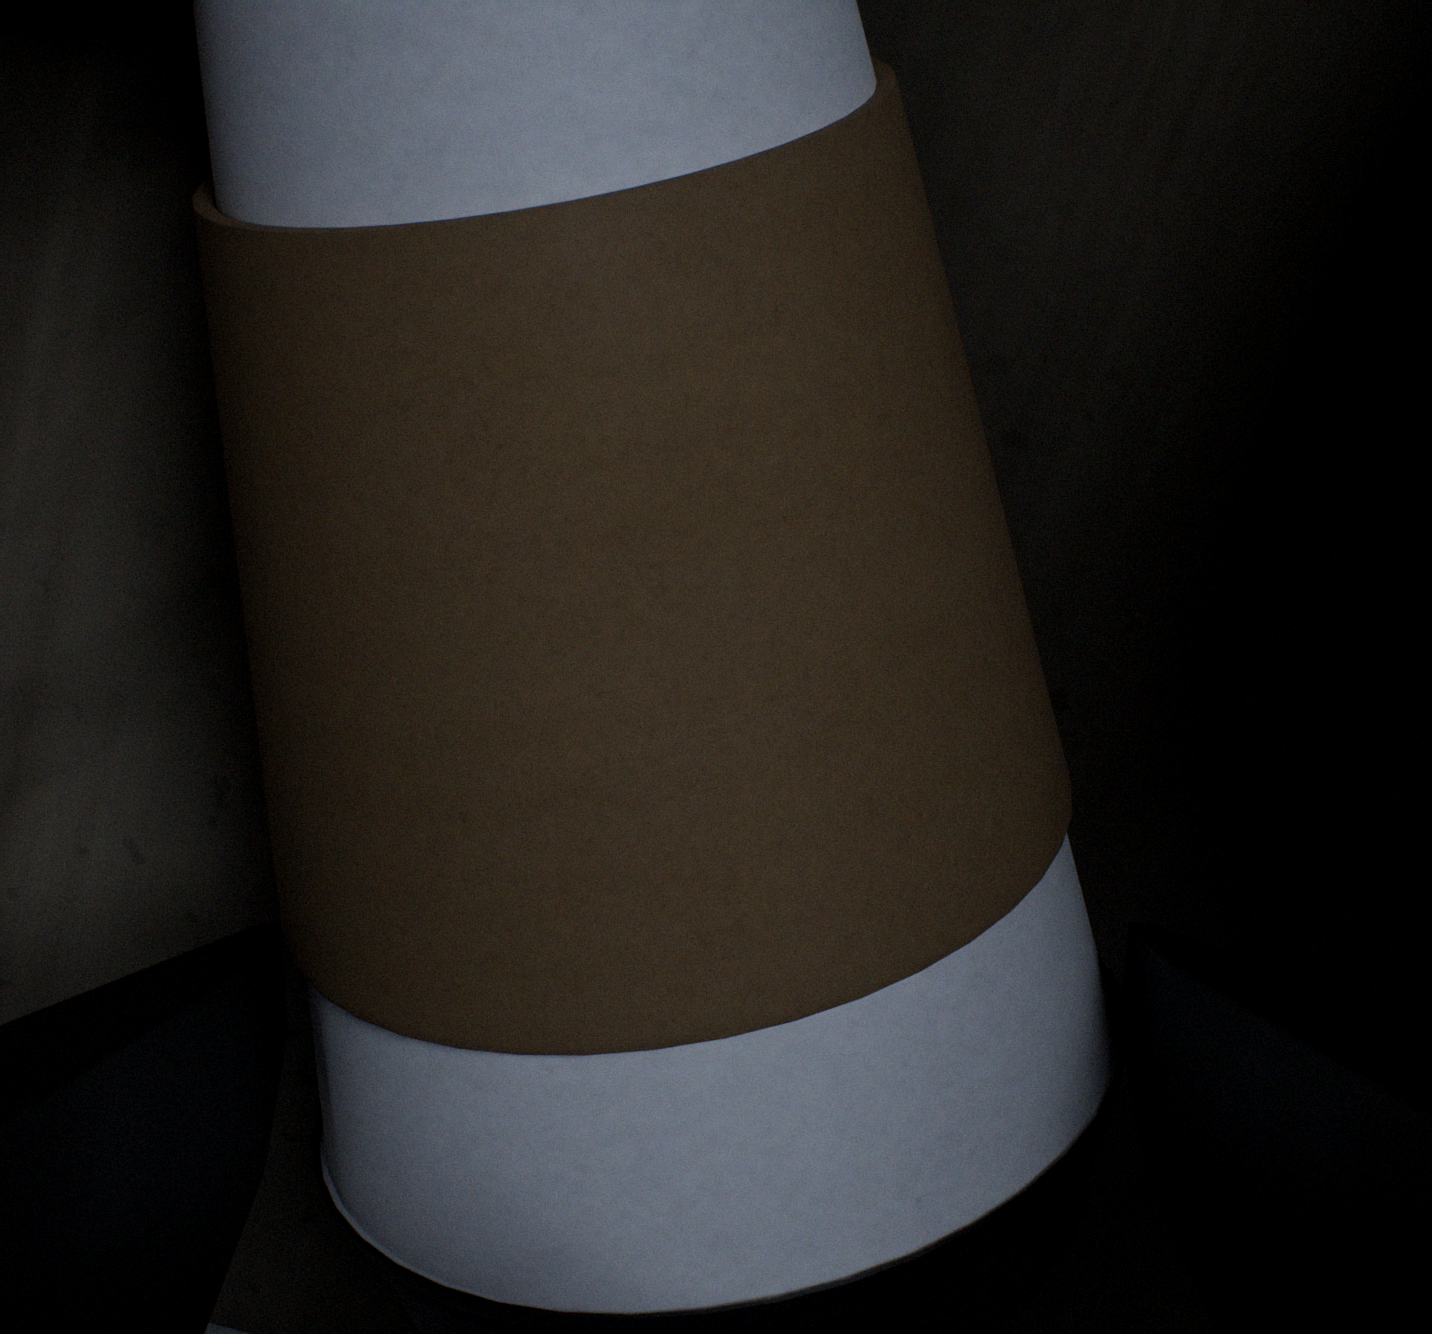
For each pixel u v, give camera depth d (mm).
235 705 237
